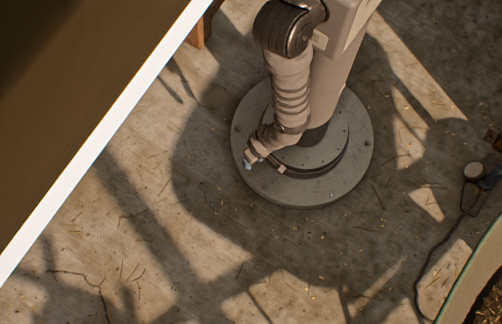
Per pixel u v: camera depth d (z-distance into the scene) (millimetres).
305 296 2661
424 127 2880
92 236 2693
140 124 2832
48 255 2665
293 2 1580
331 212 2760
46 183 178
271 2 1593
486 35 3014
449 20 3028
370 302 2665
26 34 143
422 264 2715
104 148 2797
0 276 194
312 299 2659
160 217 2725
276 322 2628
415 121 2886
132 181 2762
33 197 175
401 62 2961
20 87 145
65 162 181
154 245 2693
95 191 2744
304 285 2673
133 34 178
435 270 2710
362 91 2915
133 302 2628
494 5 3058
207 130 2837
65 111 167
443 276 2705
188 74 2904
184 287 2652
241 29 2974
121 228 2707
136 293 2638
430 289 2688
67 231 2692
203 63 2921
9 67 142
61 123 168
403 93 2920
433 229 2757
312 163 2665
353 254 2715
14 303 2609
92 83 172
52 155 173
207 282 2661
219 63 2924
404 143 2856
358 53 2964
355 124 2820
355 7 1560
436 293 2685
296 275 2682
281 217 2746
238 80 2906
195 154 2805
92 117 181
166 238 2703
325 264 2699
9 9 145
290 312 2641
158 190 2756
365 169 2767
